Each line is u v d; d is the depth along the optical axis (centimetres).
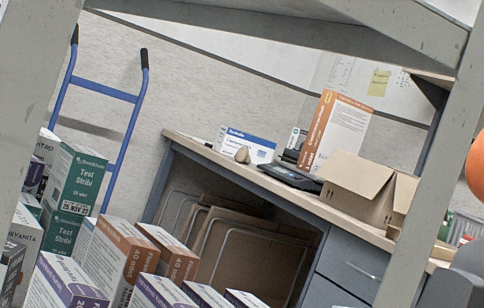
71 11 35.5
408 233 50.4
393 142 313.1
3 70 34.5
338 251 223.8
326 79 362.5
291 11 70.4
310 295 229.0
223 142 300.8
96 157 81.0
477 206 267.6
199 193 355.2
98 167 81.4
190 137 324.6
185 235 312.8
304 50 366.4
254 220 308.6
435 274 131.4
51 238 80.6
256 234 292.9
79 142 319.3
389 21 45.7
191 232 313.6
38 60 35.2
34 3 34.5
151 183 341.3
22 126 35.6
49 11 34.9
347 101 272.7
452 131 50.3
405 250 50.6
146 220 334.2
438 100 288.2
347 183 233.5
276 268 323.6
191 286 55.7
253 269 318.0
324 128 268.4
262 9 76.1
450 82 260.9
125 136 306.8
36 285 49.6
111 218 64.7
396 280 50.9
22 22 34.4
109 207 333.4
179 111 340.1
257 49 353.0
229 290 58.5
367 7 44.7
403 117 311.9
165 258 61.0
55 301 46.2
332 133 271.9
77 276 47.9
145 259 58.8
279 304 332.3
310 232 324.8
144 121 332.5
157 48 327.5
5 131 35.2
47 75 35.6
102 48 314.8
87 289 46.0
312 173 270.4
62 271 47.7
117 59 319.4
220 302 54.2
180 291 53.3
